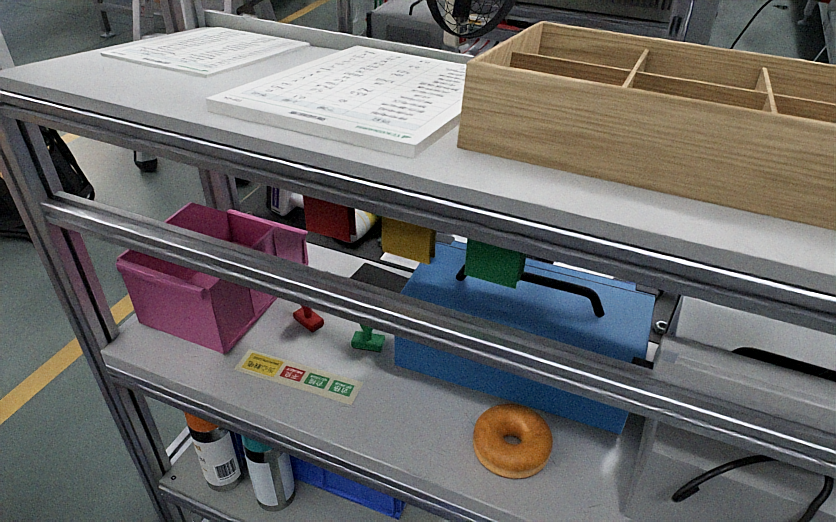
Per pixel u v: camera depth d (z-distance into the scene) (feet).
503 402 2.719
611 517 2.317
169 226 2.311
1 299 6.798
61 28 13.314
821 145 1.467
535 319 2.528
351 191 1.782
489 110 1.743
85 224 2.422
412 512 3.484
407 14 7.924
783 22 14.276
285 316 3.112
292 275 2.106
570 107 1.653
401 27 7.857
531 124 1.714
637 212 1.541
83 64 2.277
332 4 14.825
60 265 2.602
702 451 2.040
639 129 1.610
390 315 1.981
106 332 2.964
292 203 3.634
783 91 2.141
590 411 2.549
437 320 1.949
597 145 1.669
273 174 1.859
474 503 2.383
